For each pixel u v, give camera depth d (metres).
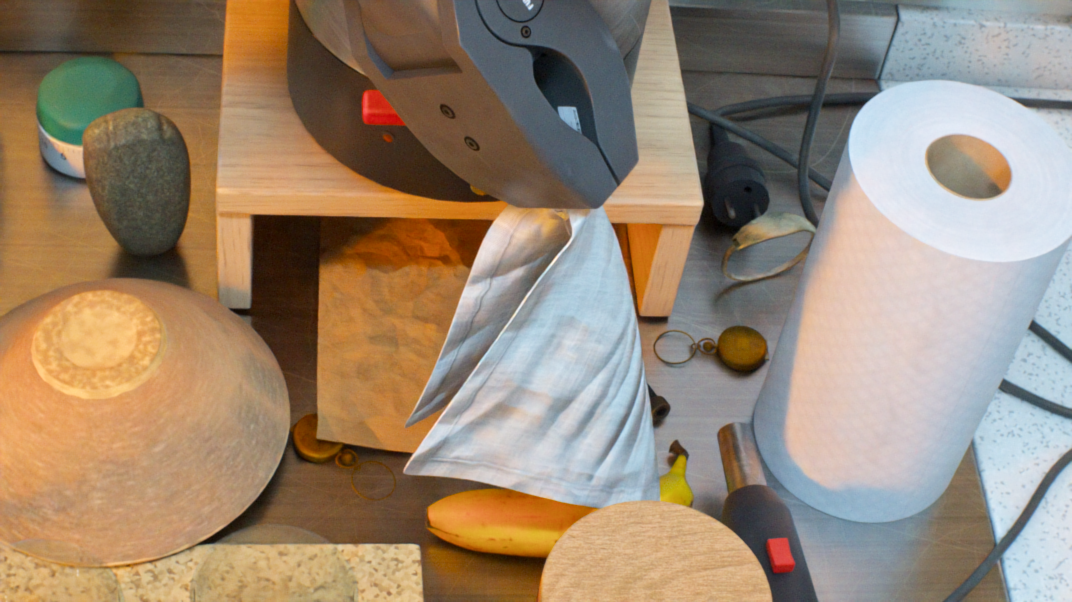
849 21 1.261
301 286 1.125
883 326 0.944
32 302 1.050
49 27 1.207
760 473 1.025
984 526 1.074
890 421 0.993
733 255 1.184
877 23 1.264
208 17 1.214
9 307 1.087
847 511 1.059
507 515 0.997
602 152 0.796
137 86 1.151
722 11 1.246
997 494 1.090
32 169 1.157
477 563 1.018
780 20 1.256
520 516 0.997
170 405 0.985
